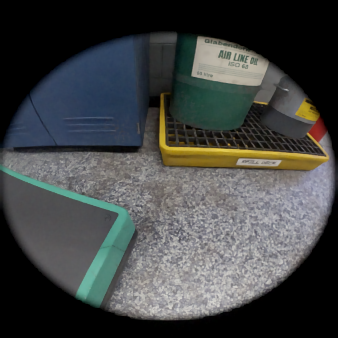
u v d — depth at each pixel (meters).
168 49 0.699
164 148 0.511
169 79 0.852
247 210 0.500
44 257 0.167
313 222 0.471
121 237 0.220
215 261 0.384
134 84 0.392
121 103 0.442
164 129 0.593
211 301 0.313
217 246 0.414
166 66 0.783
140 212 0.474
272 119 0.641
